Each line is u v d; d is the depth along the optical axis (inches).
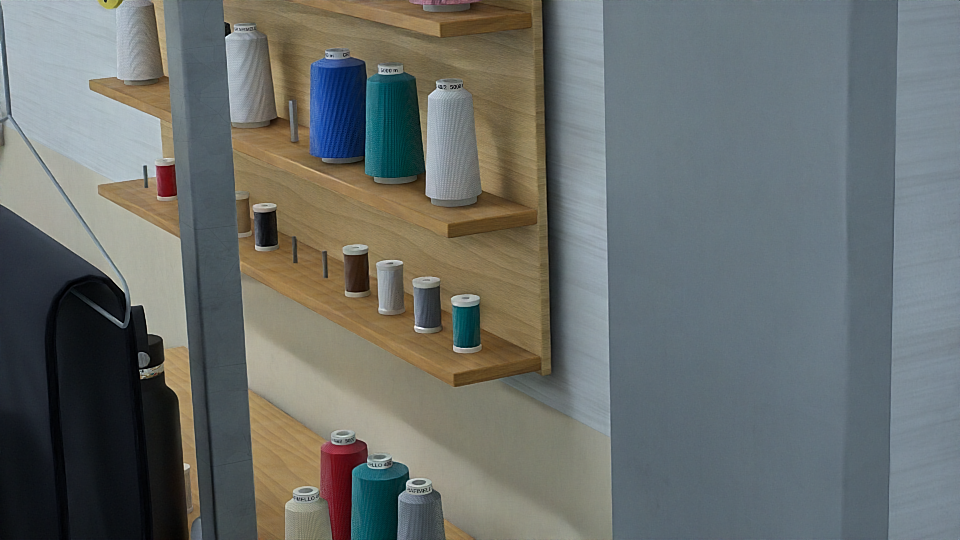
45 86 128.59
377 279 87.01
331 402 95.96
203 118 54.36
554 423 77.35
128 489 51.32
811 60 39.18
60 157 128.03
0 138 138.85
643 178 45.02
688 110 43.08
